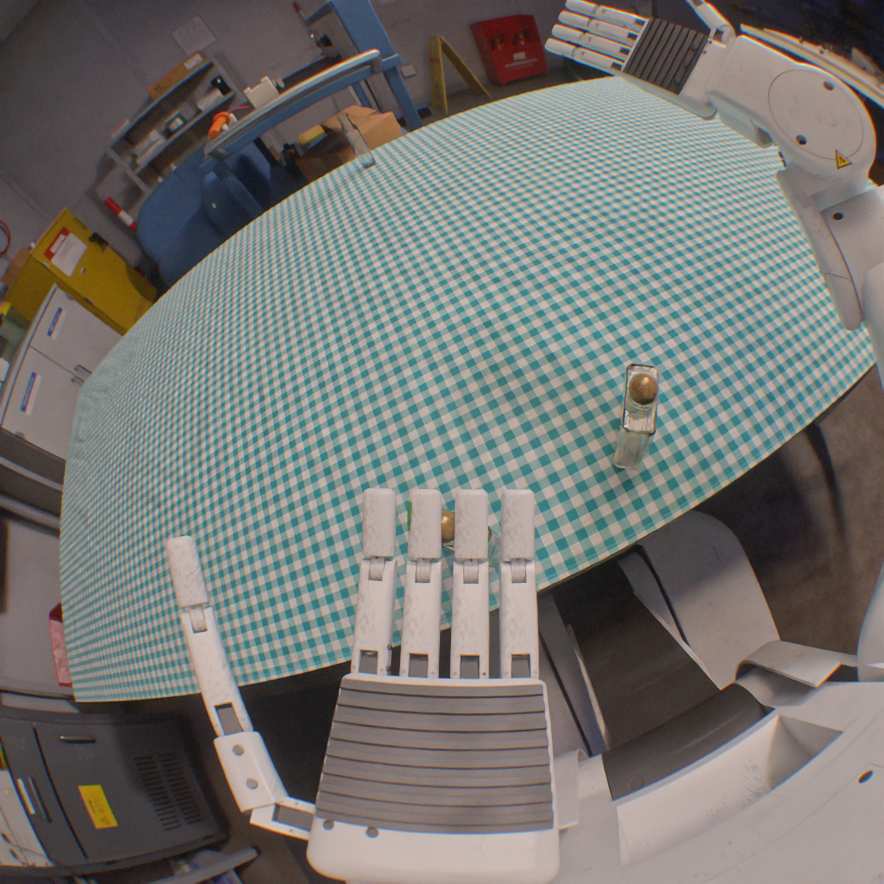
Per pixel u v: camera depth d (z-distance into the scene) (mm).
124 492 466
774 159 332
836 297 132
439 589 160
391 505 170
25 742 333
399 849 71
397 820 78
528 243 384
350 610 301
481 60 1957
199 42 1111
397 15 1468
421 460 330
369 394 371
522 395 323
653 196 363
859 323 131
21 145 801
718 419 263
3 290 1097
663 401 283
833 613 597
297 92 499
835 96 56
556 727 478
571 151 434
